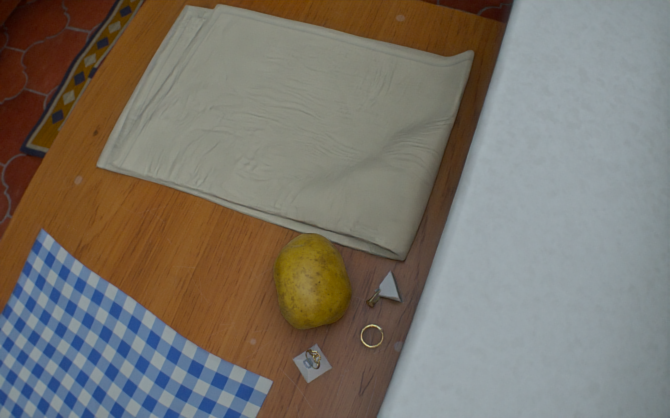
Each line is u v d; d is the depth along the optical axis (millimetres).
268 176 480
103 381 427
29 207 500
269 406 413
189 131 511
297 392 416
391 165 453
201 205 486
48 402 421
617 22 270
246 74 533
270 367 425
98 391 423
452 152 489
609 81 255
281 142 495
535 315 213
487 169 240
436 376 207
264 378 421
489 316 215
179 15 579
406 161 451
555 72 259
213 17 567
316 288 375
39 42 1621
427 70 517
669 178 232
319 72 527
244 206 478
